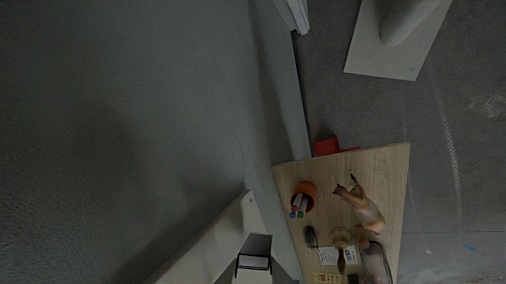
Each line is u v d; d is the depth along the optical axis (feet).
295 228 2.043
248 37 1.490
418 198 4.399
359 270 2.122
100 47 0.517
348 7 3.020
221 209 0.967
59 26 0.442
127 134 0.564
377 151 1.378
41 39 0.412
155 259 0.612
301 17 2.767
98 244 0.475
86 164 0.467
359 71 3.392
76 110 0.458
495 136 3.387
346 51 3.323
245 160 1.261
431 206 4.416
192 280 0.681
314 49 3.432
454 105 3.312
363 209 1.240
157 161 0.650
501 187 3.800
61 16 0.447
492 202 3.999
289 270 1.975
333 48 3.350
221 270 0.841
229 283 0.612
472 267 5.007
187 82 0.818
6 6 0.371
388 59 3.195
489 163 3.635
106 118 0.516
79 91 0.466
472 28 2.781
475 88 3.120
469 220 4.346
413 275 5.743
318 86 3.732
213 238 0.809
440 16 2.778
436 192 4.210
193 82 0.853
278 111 2.106
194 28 0.892
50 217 0.402
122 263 0.522
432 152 3.804
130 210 0.554
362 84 3.516
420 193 4.322
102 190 0.493
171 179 0.697
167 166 0.686
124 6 0.589
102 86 0.514
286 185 1.768
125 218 0.539
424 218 4.629
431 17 2.807
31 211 0.378
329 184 1.636
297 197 1.476
